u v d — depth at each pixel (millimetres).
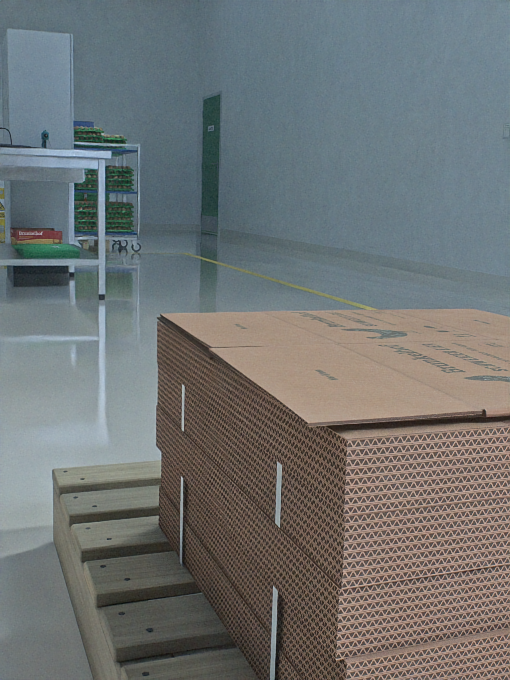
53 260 4873
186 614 1040
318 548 740
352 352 977
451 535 728
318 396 764
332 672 735
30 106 6172
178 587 1127
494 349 1020
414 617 731
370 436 688
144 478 1526
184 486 1168
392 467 695
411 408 730
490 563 748
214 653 954
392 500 701
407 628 730
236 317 1250
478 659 756
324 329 1149
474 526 735
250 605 928
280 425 809
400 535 710
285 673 832
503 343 1065
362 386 808
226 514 974
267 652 878
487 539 743
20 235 5602
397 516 706
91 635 1142
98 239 4939
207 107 13117
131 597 1107
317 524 740
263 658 889
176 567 1168
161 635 989
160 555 1205
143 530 1291
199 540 1103
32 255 4927
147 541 1252
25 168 5565
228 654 952
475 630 757
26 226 6302
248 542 906
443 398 766
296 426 773
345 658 713
